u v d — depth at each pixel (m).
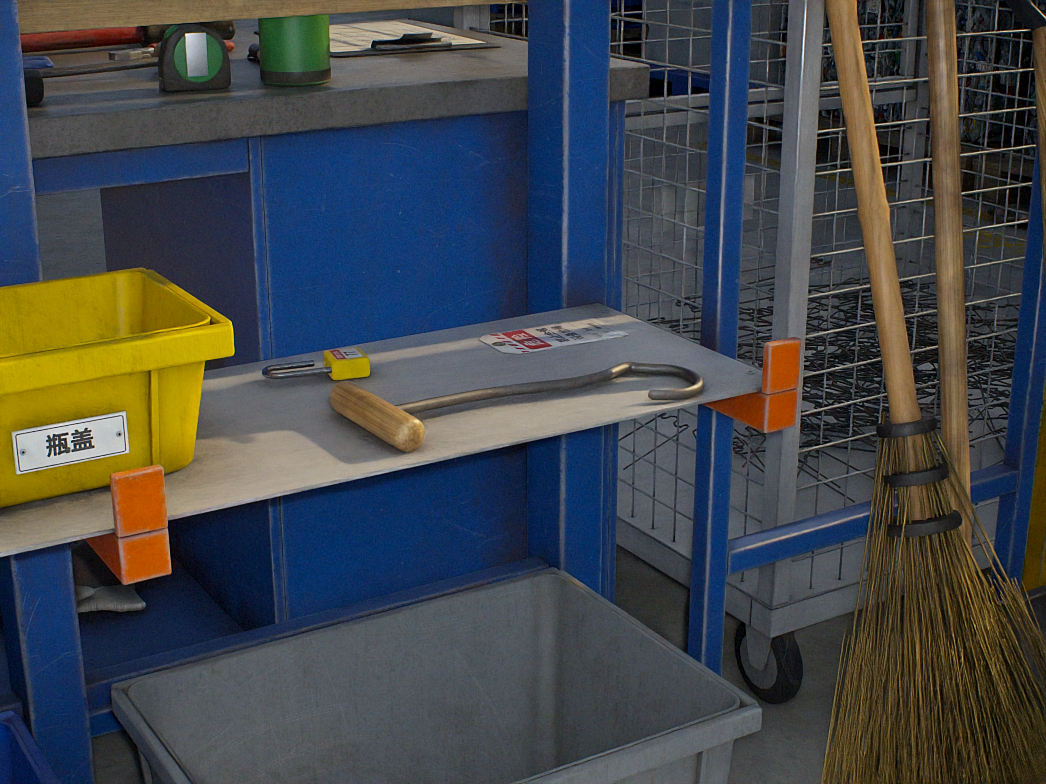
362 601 1.799
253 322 1.720
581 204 1.741
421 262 1.794
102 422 1.229
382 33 2.136
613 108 1.872
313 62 1.685
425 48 1.982
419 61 1.885
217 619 1.951
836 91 2.831
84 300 1.393
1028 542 2.085
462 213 1.804
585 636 1.784
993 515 2.253
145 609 1.975
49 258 4.433
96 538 1.246
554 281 1.774
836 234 4.703
